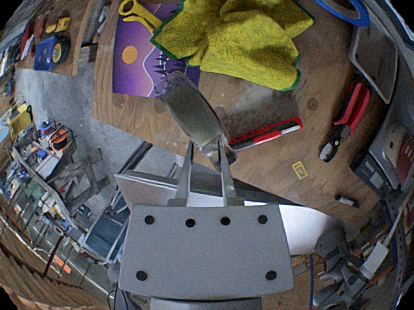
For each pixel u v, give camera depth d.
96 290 4.050
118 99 0.308
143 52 0.240
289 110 0.255
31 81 1.240
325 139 0.265
